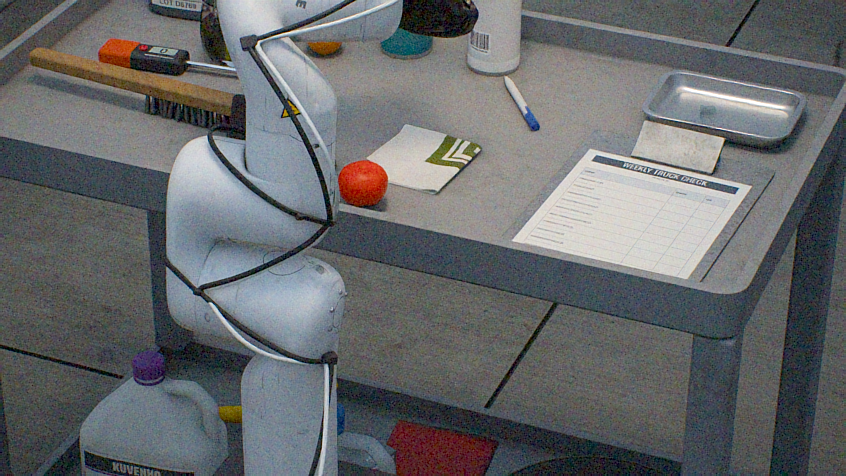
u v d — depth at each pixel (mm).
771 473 2975
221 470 2332
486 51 2739
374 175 2443
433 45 2830
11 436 3434
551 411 3503
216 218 2063
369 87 2728
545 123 2650
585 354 3642
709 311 2269
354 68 2772
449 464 3123
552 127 2642
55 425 3459
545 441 3147
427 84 2736
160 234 3192
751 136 2580
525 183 2525
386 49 2800
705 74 2711
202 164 2060
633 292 2294
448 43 2836
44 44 2791
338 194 1990
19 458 3385
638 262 2372
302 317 2077
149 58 2747
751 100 2691
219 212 2058
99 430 2861
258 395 2138
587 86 2735
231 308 2094
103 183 2505
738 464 3387
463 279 2372
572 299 2329
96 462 2878
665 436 3448
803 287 2813
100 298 3777
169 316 3263
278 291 2080
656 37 2765
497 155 2581
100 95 2703
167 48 2766
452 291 3805
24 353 3642
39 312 3737
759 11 4788
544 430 3138
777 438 2943
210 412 2835
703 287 2262
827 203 2740
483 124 2647
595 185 2515
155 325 3283
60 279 3828
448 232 2352
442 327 3708
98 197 2519
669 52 2764
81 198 4069
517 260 2332
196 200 2061
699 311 2274
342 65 2779
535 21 2818
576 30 2801
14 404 3507
